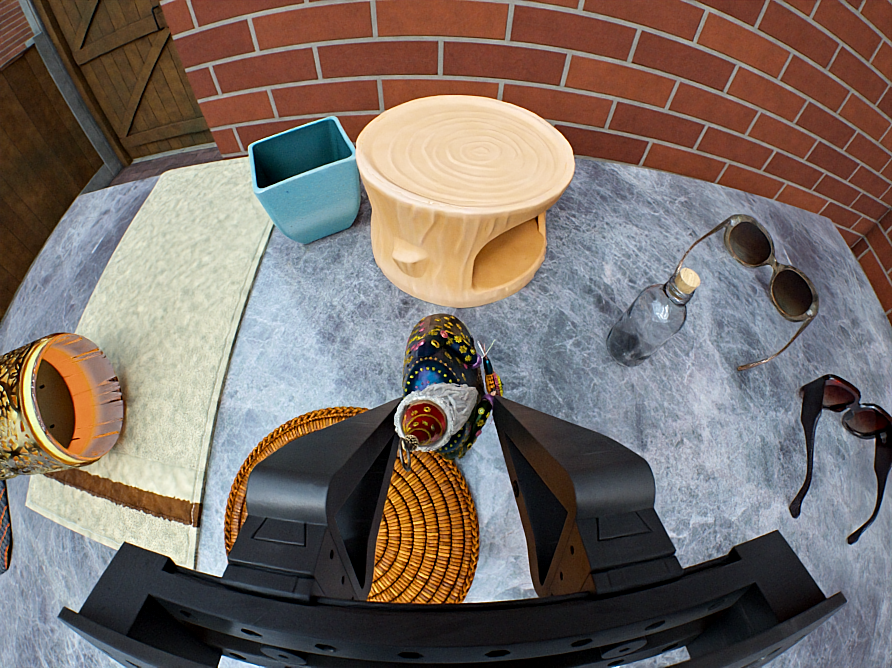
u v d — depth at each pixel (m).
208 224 0.333
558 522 0.095
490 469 0.233
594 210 0.365
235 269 0.303
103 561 0.167
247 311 0.286
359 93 0.574
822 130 0.481
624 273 0.322
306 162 0.313
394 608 0.052
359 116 0.619
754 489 0.220
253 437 0.234
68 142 1.358
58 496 0.180
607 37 0.453
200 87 0.513
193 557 0.182
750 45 0.391
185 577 0.050
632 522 0.063
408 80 0.554
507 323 0.289
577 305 0.301
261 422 0.240
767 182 0.650
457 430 0.111
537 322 0.291
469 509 0.214
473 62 0.522
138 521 0.187
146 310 0.277
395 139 0.247
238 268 0.304
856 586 0.158
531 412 0.114
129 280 0.295
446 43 0.491
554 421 0.103
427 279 0.276
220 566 0.185
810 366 0.279
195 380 0.247
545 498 0.102
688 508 0.216
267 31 0.443
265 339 0.273
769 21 0.338
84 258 0.316
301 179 0.245
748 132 0.551
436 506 0.215
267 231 0.327
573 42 0.472
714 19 0.374
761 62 0.411
